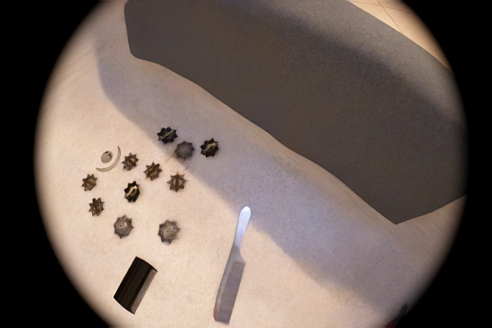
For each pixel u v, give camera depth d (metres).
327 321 0.311
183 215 0.379
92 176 0.400
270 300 0.326
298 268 0.346
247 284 0.336
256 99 0.350
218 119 0.452
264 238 0.365
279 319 0.314
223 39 0.291
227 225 0.374
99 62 0.439
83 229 0.361
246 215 0.379
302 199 0.390
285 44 0.232
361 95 0.218
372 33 0.185
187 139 0.439
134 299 0.316
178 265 0.346
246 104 0.374
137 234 0.364
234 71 0.332
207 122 0.452
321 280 0.338
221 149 0.430
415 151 0.214
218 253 0.355
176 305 0.320
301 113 0.293
